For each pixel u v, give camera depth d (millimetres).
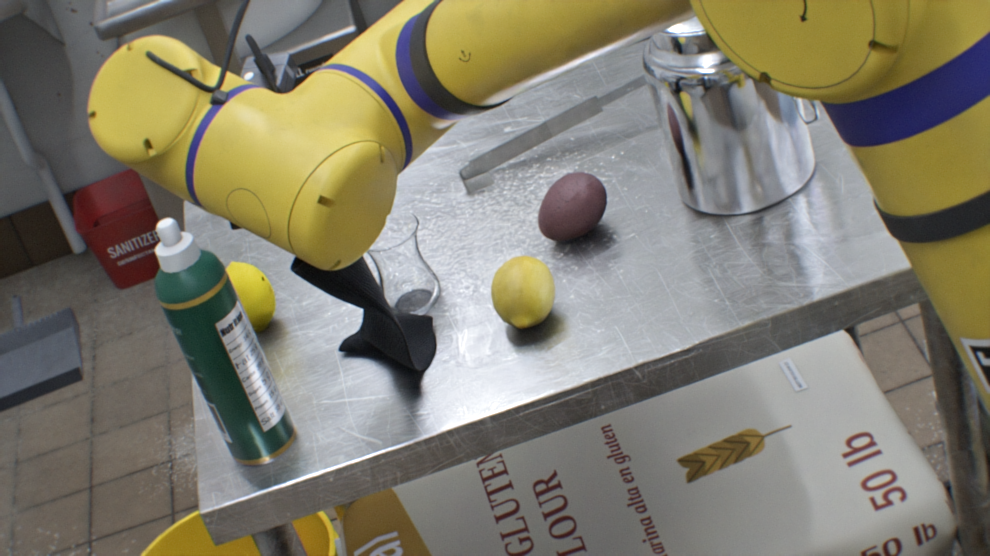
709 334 1650
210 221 2096
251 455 1673
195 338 1602
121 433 3386
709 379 2207
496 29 1261
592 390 1652
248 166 1315
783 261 1708
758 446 2086
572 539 2075
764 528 1987
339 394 1739
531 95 2120
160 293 1590
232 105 1340
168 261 1576
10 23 3749
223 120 1333
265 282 1846
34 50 3789
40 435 3461
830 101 905
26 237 3992
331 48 3342
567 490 2132
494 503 2154
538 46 1243
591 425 2200
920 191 896
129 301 3782
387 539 2149
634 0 1162
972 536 1872
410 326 1777
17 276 4023
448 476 2213
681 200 1845
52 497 3279
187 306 1583
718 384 2193
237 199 1326
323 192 1288
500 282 1718
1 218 3962
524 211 1914
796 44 868
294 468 1664
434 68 1324
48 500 3275
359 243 1346
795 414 2110
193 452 3270
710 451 2104
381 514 2192
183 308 1584
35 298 3914
